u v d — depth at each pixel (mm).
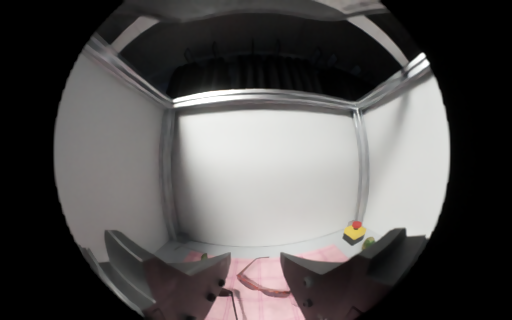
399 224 105
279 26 670
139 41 438
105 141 122
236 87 606
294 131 379
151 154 301
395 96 149
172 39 649
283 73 646
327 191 356
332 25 475
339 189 355
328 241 293
